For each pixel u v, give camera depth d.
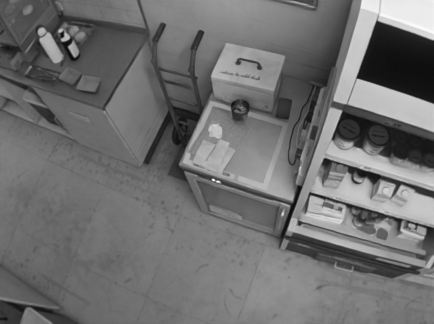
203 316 2.041
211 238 2.278
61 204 2.396
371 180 1.586
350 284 2.100
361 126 1.384
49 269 2.167
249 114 1.690
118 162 2.544
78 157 2.571
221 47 1.848
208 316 2.041
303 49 1.652
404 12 0.526
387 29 0.542
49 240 2.267
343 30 1.455
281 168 1.562
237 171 1.562
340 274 2.135
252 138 1.633
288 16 1.502
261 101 1.629
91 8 1.875
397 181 1.596
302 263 2.182
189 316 2.041
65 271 2.165
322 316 2.015
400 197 1.472
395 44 0.563
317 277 2.135
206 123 1.676
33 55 1.882
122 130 2.027
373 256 1.689
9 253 2.208
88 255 2.223
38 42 1.835
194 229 2.308
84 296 2.088
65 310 2.034
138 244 2.263
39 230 2.300
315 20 1.466
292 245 2.020
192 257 2.221
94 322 2.006
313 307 2.046
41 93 1.880
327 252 1.898
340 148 1.334
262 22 1.589
